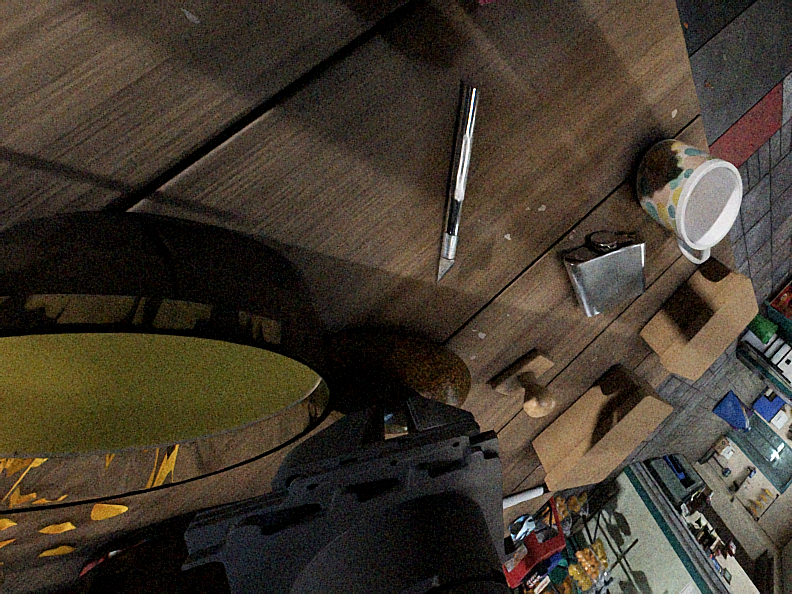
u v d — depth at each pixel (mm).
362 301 187
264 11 112
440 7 140
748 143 1374
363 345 177
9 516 143
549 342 324
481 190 195
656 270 378
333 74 131
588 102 207
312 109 132
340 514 102
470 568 98
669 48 223
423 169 170
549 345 327
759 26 1036
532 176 211
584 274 267
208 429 121
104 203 113
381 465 112
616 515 3112
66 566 168
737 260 2050
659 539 2911
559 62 183
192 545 83
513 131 188
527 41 167
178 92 110
